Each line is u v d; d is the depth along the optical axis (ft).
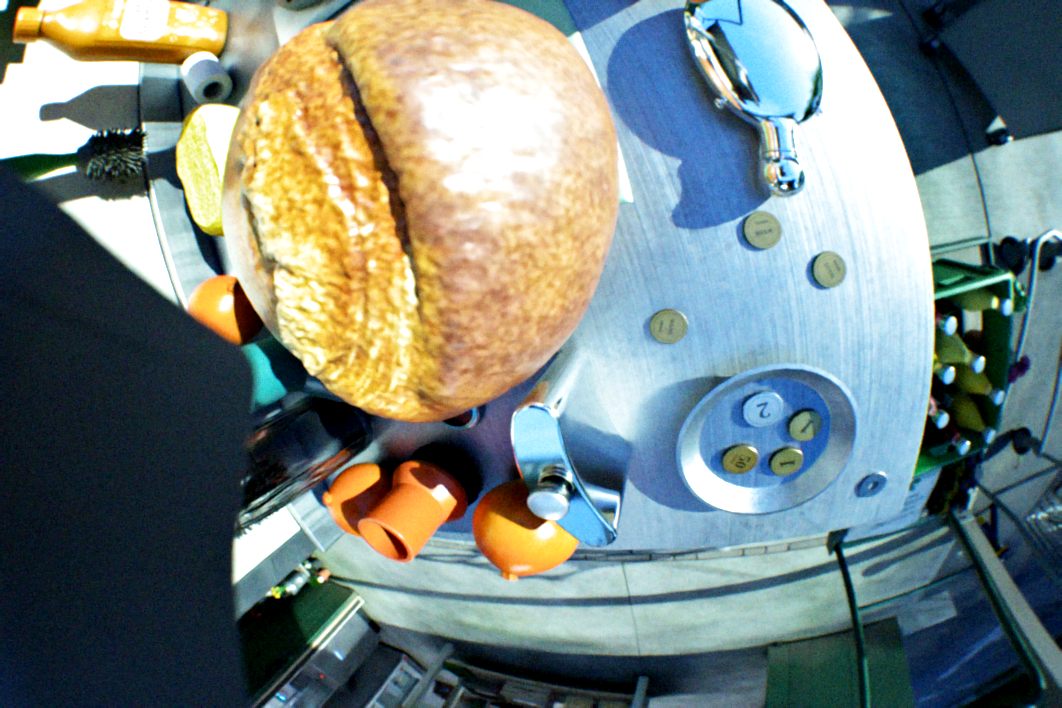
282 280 0.366
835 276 0.440
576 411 0.576
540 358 0.475
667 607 4.595
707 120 0.443
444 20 0.250
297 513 1.236
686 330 0.604
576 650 6.171
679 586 4.328
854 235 0.398
